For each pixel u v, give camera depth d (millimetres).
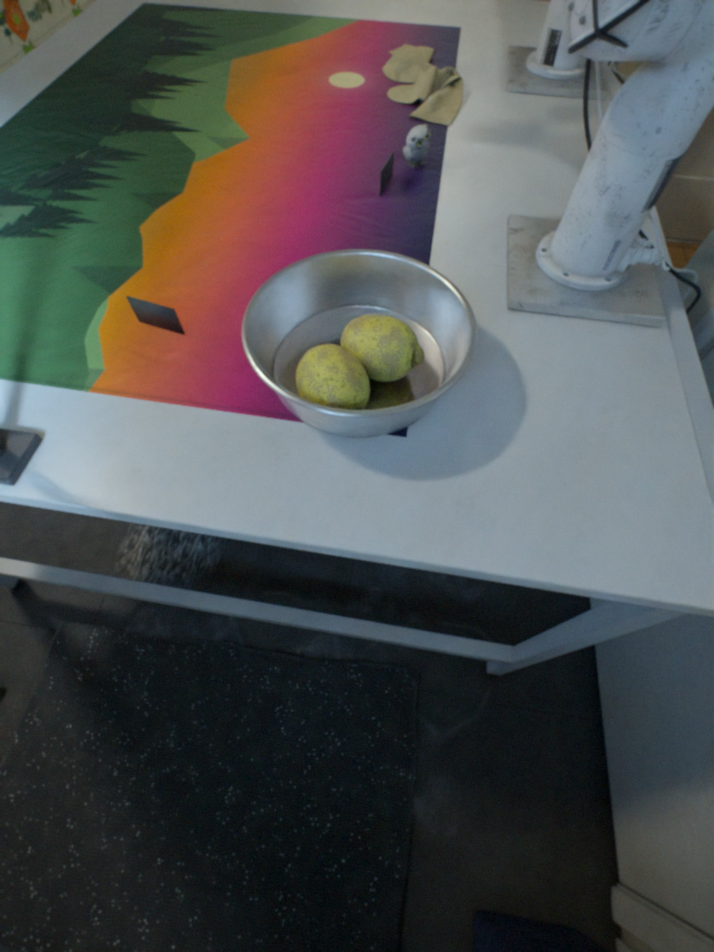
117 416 503
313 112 864
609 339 572
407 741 977
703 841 681
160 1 1155
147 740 975
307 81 931
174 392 520
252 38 1040
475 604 1131
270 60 981
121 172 751
